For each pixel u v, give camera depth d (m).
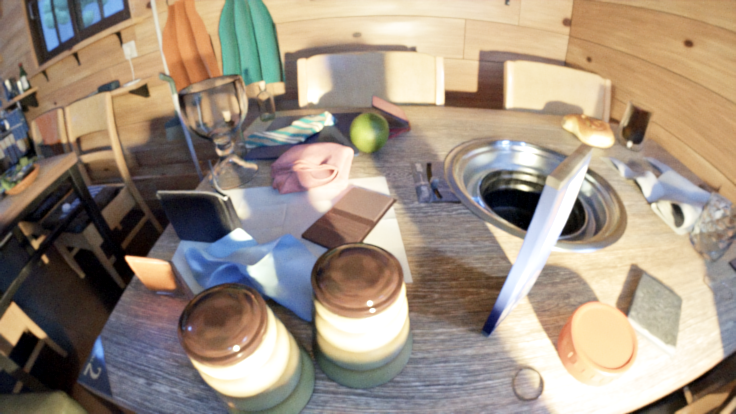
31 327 0.657
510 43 1.066
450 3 0.992
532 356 0.220
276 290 0.281
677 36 0.438
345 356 0.189
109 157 1.153
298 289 0.283
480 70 1.159
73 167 0.768
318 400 0.207
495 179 0.543
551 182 0.144
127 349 0.229
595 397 0.175
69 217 0.760
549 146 0.553
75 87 1.170
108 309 1.042
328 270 0.180
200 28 1.005
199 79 1.150
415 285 0.298
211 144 1.436
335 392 0.212
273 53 1.113
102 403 0.691
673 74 0.498
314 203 0.419
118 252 1.015
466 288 0.290
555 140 0.579
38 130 1.141
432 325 0.259
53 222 0.920
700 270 0.249
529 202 0.564
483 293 0.283
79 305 1.037
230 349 0.139
